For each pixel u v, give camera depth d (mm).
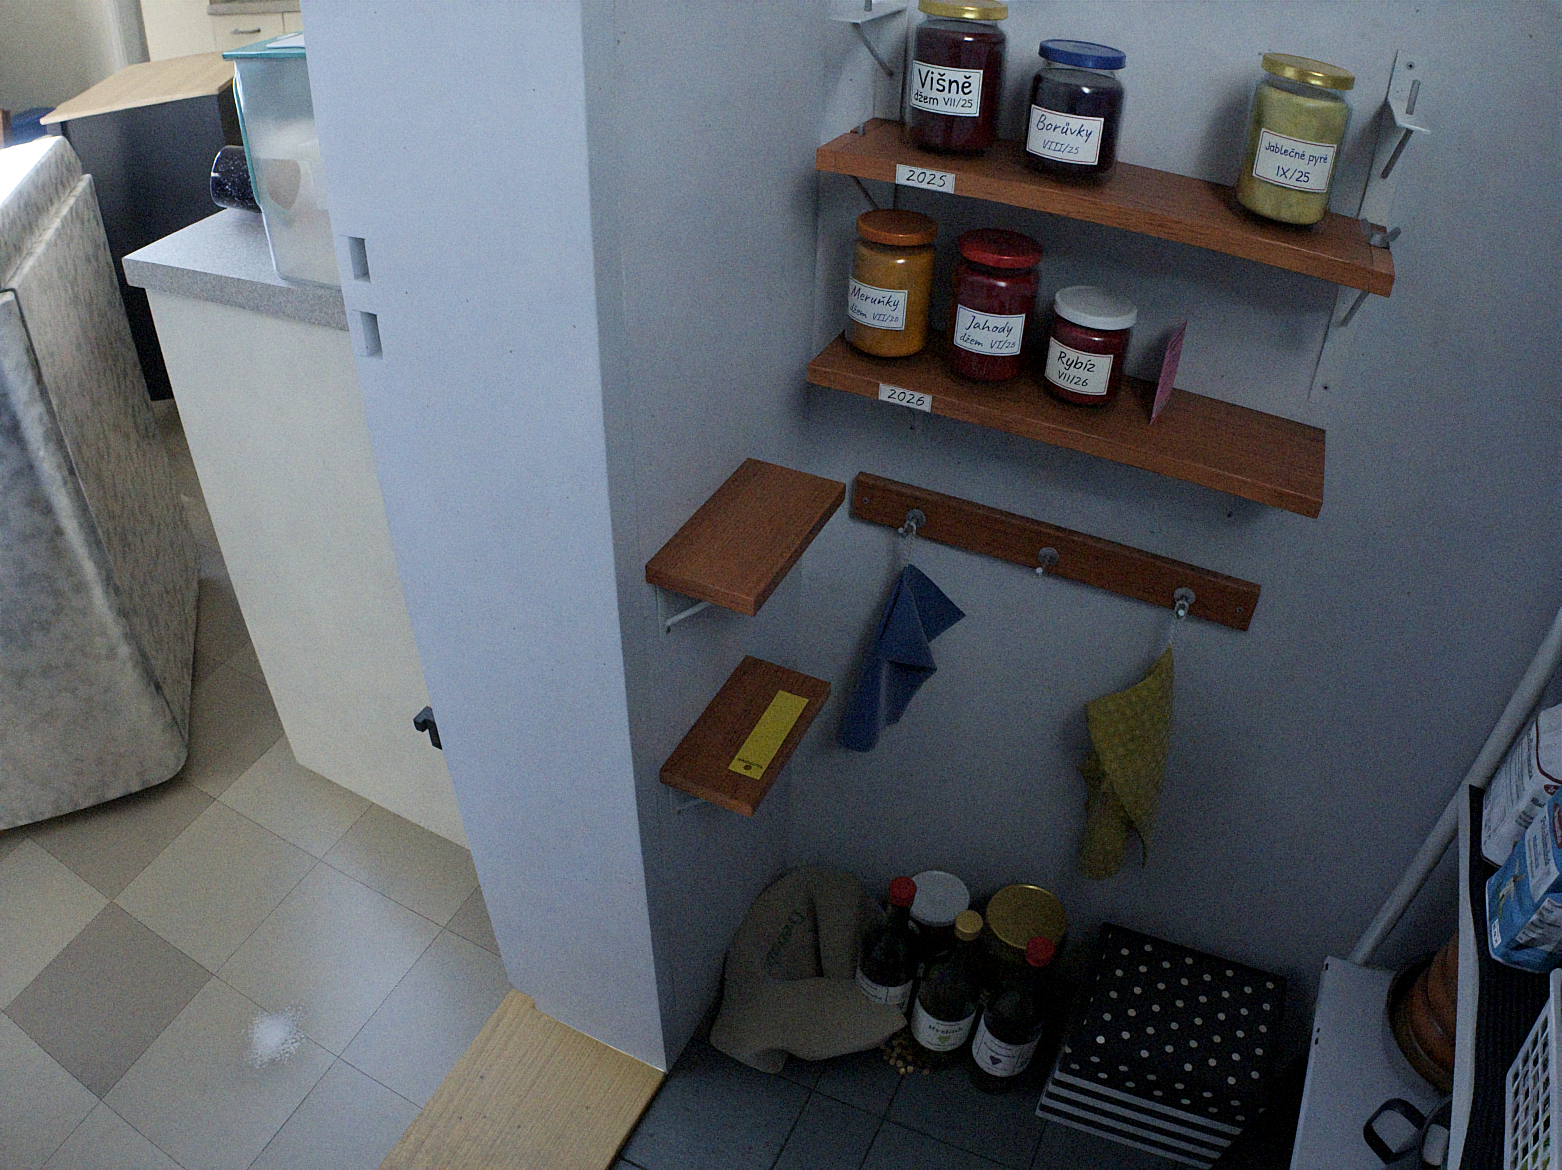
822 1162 1239
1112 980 1229
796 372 1042
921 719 1284
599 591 841
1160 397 852
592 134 619
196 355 1221
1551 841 725
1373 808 1065
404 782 1578
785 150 870
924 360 934
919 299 890
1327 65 671
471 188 673
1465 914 830
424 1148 1213
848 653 1275
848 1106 1301
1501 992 747
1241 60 736
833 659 1291
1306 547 943
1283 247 690
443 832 1613
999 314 850
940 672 1229
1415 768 1014
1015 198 759
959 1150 1251
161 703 1587
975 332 861
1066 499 1033
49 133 2039
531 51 595
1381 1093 991
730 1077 1330
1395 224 751
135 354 1781
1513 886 768
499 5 585
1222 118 769
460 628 953
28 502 1267
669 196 725
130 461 1652
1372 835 1085
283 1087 1270
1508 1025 722
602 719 934
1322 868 1141
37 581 1330
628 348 739
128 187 2176
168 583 1781
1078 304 833
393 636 1359
